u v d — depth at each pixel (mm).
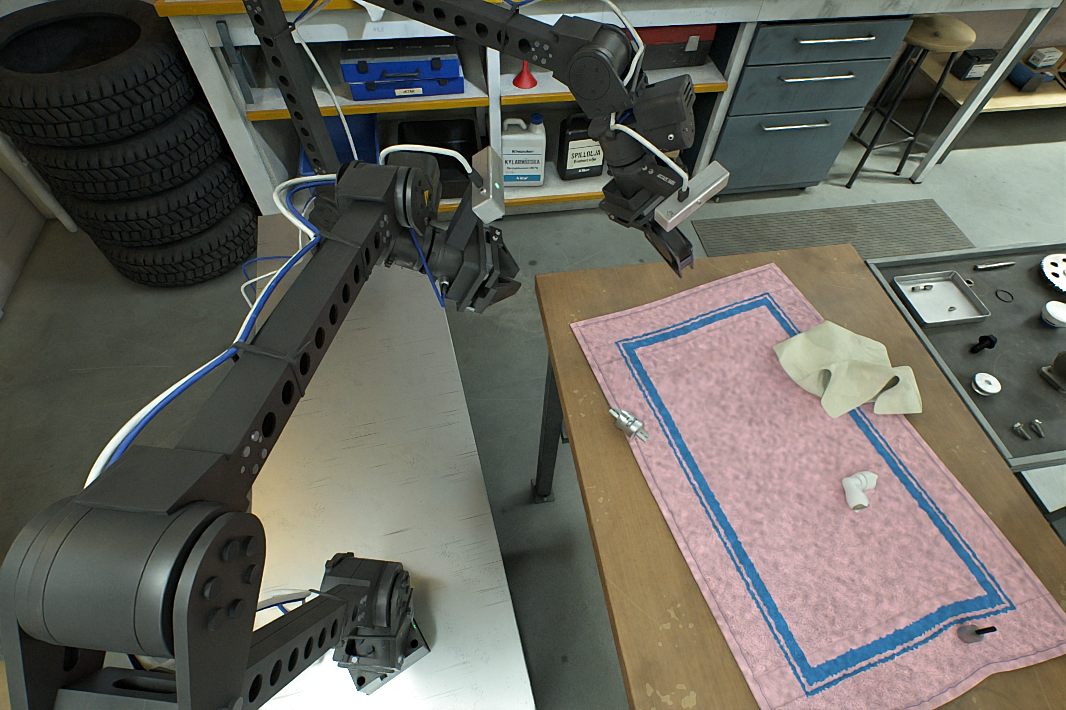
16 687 236
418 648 660
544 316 892
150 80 1568
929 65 2706
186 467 268
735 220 2389
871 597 653
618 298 917
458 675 702
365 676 641
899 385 775
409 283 1084
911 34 2113
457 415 918
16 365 1861
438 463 867
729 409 796
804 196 2504
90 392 1810
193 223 1898
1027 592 661
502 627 735
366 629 662
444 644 722
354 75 1774
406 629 653
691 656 615
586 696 1360
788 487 729
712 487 726
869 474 718
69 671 258
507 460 1715
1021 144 2795
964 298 992
